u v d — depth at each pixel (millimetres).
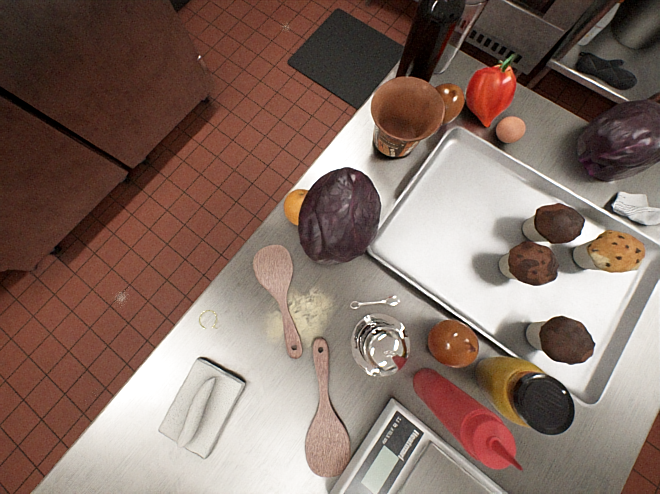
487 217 473
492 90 447
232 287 456
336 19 1708
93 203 1274
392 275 455
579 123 510
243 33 1710
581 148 486
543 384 318
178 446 377
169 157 1530
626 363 419
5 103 834
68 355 1307
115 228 1443
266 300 450
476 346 366
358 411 411
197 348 436
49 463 1210
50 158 1019
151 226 1442
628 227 441
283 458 400
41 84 873
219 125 1569
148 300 1357
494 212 474
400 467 365
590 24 1181
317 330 438
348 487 361
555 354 366
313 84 1618
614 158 442
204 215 1450
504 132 475
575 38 1248
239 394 414
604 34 1387
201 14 1749
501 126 480
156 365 431
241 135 1552
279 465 398
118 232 1438
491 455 248
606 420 403
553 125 510
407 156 503
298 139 1539
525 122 513
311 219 382
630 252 379
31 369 1297
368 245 409
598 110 1540
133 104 1143
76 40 876
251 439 406
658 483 1150
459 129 486
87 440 410
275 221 480
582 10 1097
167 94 1238
